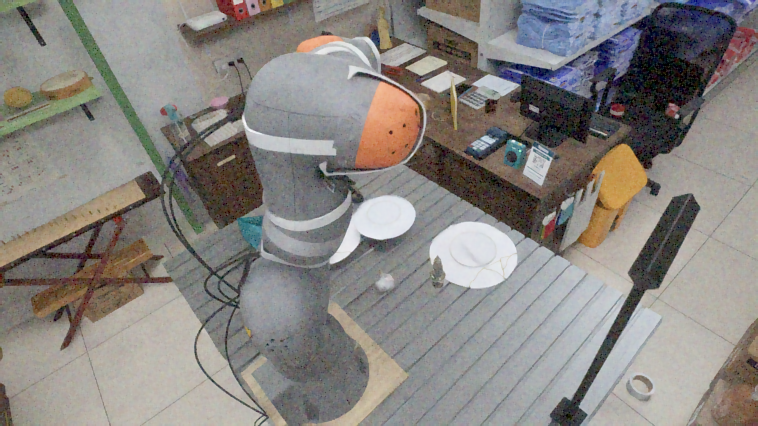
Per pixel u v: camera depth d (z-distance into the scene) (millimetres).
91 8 1917
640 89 2560
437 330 1150
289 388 920
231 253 1434
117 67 2102
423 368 1078
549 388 1021
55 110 1778
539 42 2254
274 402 908
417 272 1298
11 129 1712
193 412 1942
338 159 525
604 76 2436
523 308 1171
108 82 2033
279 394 909
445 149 1965
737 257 2239
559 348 1078
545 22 2194
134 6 2020
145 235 2655
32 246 1977
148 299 2445
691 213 553
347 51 669
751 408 1454
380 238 1361
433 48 2843
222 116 2342
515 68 2454
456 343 1117
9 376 2168
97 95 1851
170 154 2500
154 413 1956
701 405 1662
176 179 2602
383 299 1240
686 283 2160
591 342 1080
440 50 2797
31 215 2182
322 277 808
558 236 2091
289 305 737
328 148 509
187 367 2109
